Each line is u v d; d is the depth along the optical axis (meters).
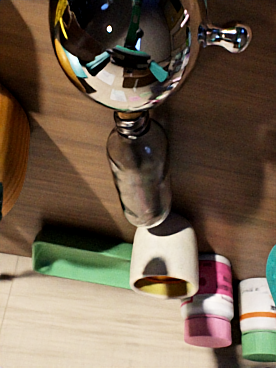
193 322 0.354
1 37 0.188
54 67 0.201
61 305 0.420
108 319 0.424
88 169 0.276
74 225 0.353
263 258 0.379
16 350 0.389
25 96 0.220
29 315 0.408
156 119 0.227
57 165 0.275
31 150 0.263
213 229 0.337
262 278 0.420
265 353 0.382
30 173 0.287
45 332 0.403
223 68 0.192
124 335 0.419
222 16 0.169
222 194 0.289
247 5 0.164
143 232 0.301
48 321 0.409
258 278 0.421
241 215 0.312
